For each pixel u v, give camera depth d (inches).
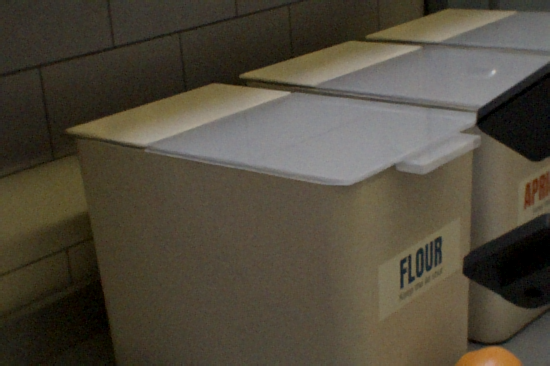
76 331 44.03
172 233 36.53
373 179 31.77
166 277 37.55
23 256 42.33
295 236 32.67
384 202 32.50
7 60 40.36
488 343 41.45
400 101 40.27
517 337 41.94
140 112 40.34
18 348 41.83
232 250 34.79
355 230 31.66
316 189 31.45
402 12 60.83
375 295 33.08
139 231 37.70
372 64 45.96
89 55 43.38
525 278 12.68
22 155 41.54
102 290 44.80
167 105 41.15
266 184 32.76
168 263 37.22
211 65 49.09
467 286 38.04
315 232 32.06
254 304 34.95
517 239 12.58
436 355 37.04
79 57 43.00
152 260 37.76
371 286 32.79
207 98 41.82
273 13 51.98
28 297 42.85
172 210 36.13
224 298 35.85
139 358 40.23
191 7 47.51
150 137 36.71
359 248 31.92
